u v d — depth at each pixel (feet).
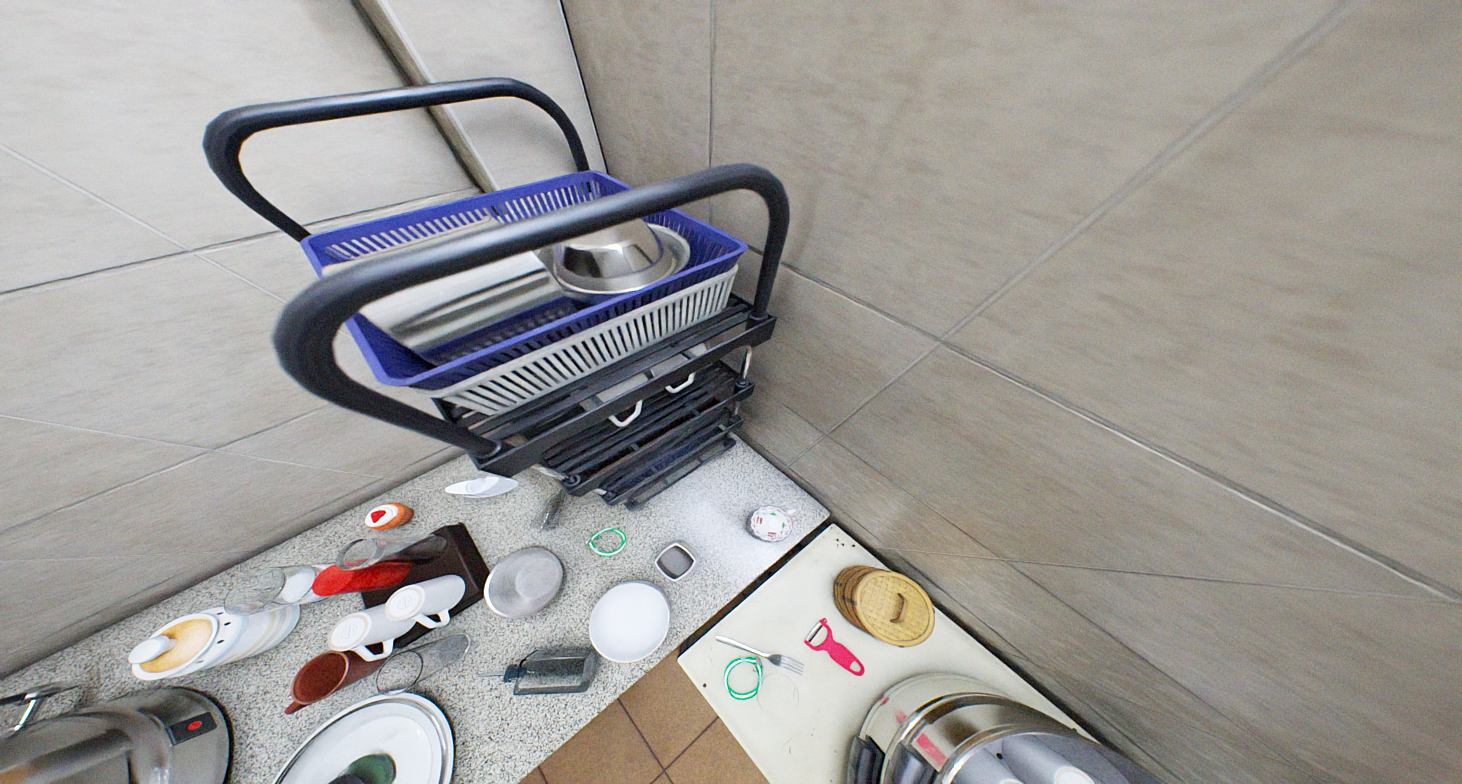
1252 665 0.913
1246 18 0.363
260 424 1.706
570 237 0.515
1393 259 0.397
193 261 1.148
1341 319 0.450
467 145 1.155
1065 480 0.926
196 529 1.965
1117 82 0.445
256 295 1.311
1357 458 0.524
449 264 0.442
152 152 0.945
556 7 1.021
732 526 2.548
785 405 1.882
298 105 0.829
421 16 0.893
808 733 1.962
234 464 1.791
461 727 1.879
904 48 0.564
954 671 2.138
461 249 0.442
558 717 1.907
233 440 1.691
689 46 0.827
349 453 2.179
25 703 1.651
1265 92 0.383
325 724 1.825
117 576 1.908
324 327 0.416
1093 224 0.551
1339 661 0.749
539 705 1.937
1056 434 0.851
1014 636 1.845
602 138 1.349
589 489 1.493
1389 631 0.647
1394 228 0.385
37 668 2.015
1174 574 0.894
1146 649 1.167
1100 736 1.959
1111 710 1.649
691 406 1.669
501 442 0.870
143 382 1.319
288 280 1.330
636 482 2.482
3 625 1.749
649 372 1.794
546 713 1.917
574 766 3.402
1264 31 0.361
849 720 1.997
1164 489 0.758
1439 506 0.500
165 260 1.113
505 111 1.140
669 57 0.886
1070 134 0.503
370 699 1.887
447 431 0.697
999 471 1.076
